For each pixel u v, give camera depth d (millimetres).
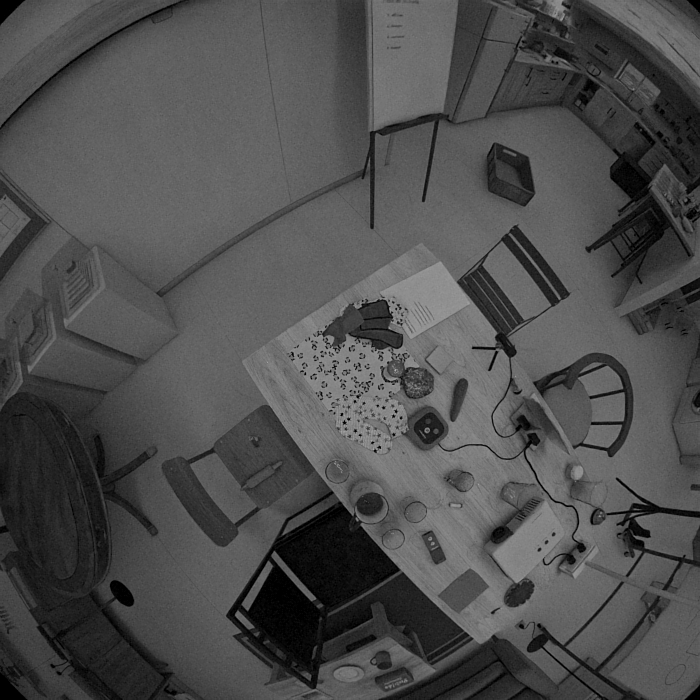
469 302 1098
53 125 431
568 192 2342
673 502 1591
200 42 589
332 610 1378
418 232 2026
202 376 1694
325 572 1058
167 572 1344
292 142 1438
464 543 883
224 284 1845
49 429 746
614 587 1384
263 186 1624
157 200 1173
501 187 2100
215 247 1811
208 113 947
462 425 988
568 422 1312
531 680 735
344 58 1037
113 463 1496
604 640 1179
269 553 1029
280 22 680
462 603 814
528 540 800
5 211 474
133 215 1129
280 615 733
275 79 979
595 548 777
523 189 2009
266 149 1374
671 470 1682
